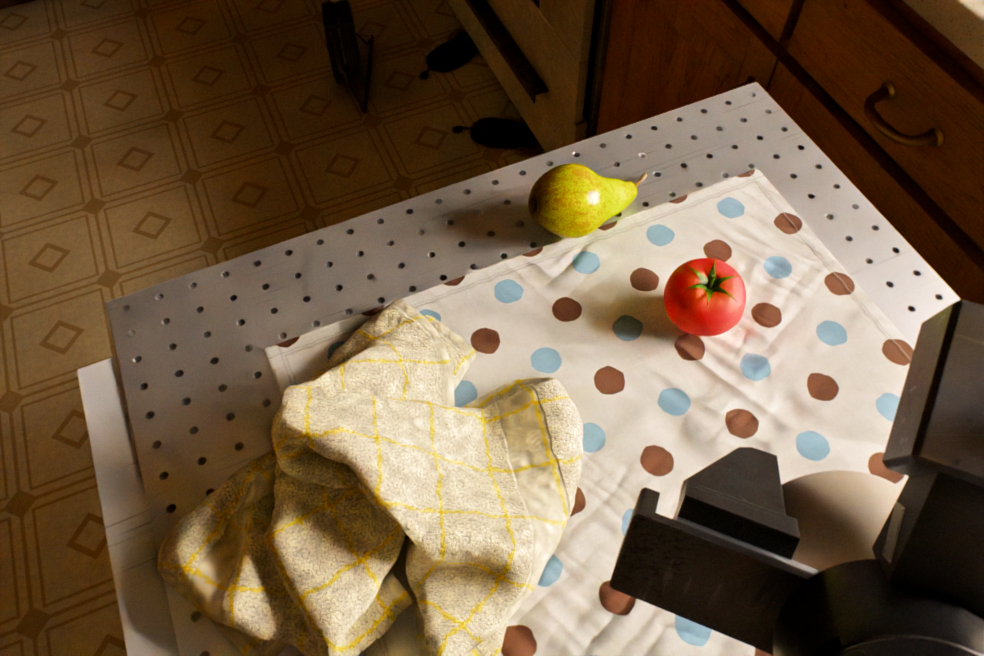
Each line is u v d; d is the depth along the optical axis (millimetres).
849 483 280
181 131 1935
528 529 462
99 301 1661
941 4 730
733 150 678
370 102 1980
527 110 1812
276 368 566
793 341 572
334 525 467
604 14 1376
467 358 553
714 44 1106
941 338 187
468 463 496
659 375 558
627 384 555
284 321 589
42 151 1905
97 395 561
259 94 2003
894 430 198
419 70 2043
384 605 466
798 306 588
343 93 2000
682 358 566
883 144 864
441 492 463
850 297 592
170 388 560
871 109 810
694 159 673
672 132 691
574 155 683
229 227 1766
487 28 1770
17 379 1562
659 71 1260
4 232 1768
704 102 711
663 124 696
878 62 830
